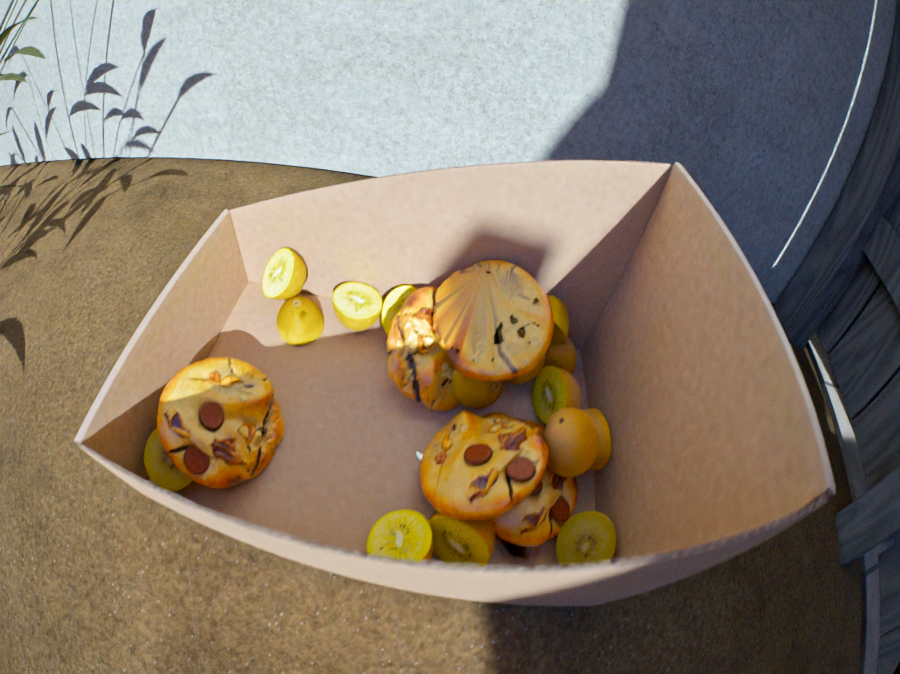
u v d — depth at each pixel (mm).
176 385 287
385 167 612
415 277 394
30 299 445
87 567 238
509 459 254
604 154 480
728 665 163
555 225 313
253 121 603
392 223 355
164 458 275
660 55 344
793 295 431
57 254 515
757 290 138
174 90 579
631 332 293
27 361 372
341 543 276
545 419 336
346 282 420
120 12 463
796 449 91
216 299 386
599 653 214
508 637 236
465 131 531
